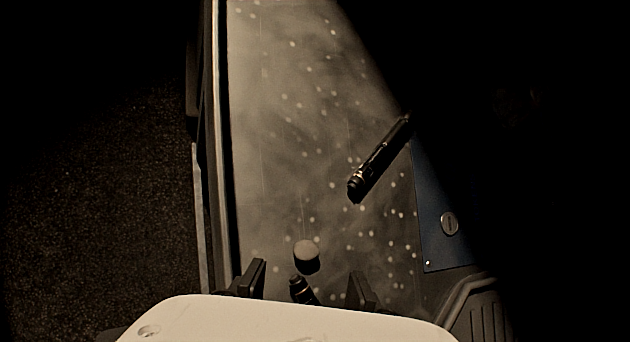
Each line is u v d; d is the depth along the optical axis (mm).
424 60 298
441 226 313
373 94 290
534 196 409
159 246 859
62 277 737
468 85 362
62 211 749
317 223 252
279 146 242
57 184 746
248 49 237
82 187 776
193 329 71
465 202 335
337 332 78
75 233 761
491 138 373
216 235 209
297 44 257
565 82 307
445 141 329
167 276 863
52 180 740
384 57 302
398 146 299
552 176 427
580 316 463
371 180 280
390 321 89
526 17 2090
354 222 268
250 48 237
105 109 813
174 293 867
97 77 804
